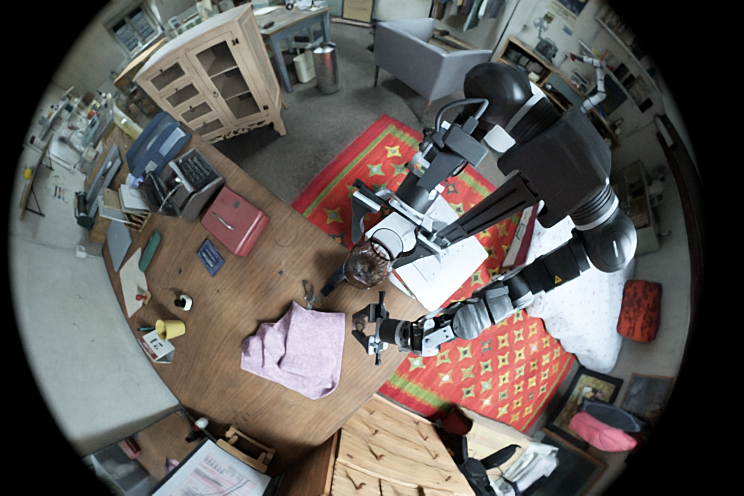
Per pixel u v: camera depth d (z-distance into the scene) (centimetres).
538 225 102.0
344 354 55.6
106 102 84.2
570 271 22.5
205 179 62.8
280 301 58.6
